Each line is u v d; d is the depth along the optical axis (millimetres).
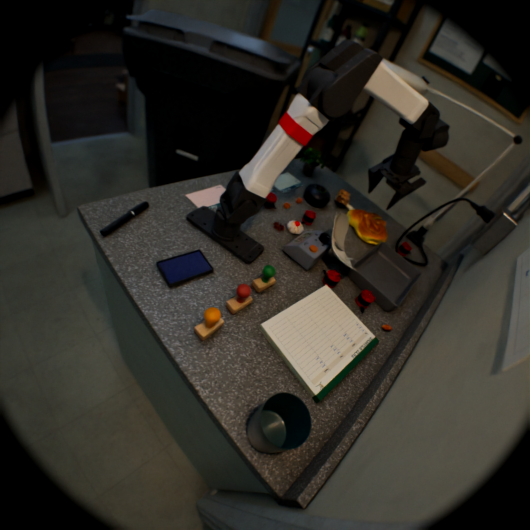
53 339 1127
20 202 1535
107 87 2981
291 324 532
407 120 522
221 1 1987
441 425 241
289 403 387
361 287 680
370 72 404
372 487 243
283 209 813
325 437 425
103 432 973
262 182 537
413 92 478
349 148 2088
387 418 362
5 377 948
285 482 365
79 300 1286
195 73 1117
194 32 1031
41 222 1497
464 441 192
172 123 1356
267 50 1059
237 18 2202
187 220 651
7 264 1260
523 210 558
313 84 438
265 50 1056
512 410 171
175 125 1362
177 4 1792
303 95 467
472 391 243
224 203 611
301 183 950
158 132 1406
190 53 1061
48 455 842
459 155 1582
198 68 1100
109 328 1250
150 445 1000
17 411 890
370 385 499
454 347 370
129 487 881
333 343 533
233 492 691
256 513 375
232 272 592
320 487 324
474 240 645
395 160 650
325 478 332
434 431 242
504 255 493
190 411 559
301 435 357
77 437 927
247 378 452
